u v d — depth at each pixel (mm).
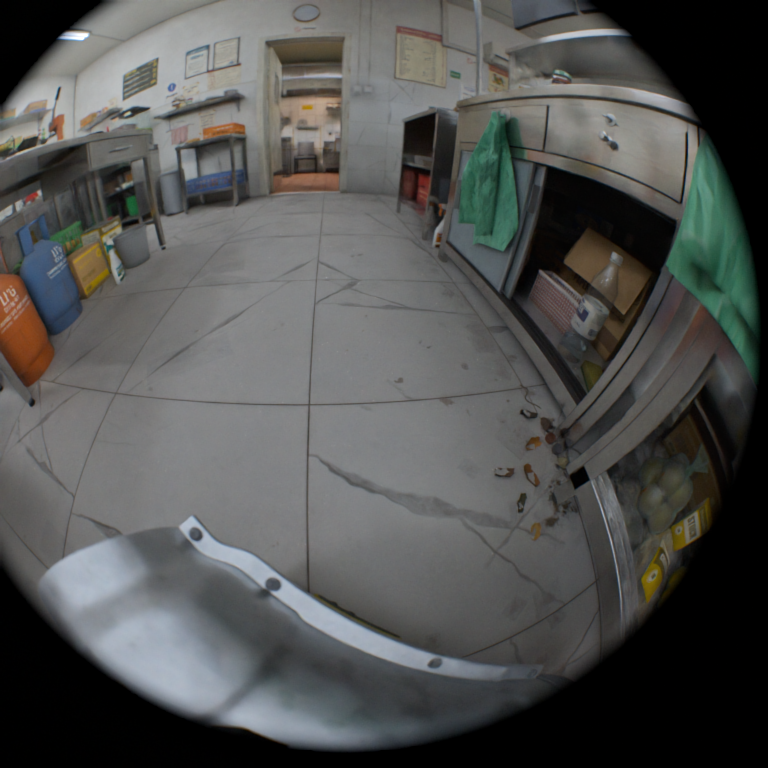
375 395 616
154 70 1277
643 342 257
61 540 182
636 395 349
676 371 132
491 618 205
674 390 132
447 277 1118
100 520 279
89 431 438
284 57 3123
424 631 212
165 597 67
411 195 1966
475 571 291
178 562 107
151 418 513
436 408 586
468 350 745
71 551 179
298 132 4802
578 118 266
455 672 66
